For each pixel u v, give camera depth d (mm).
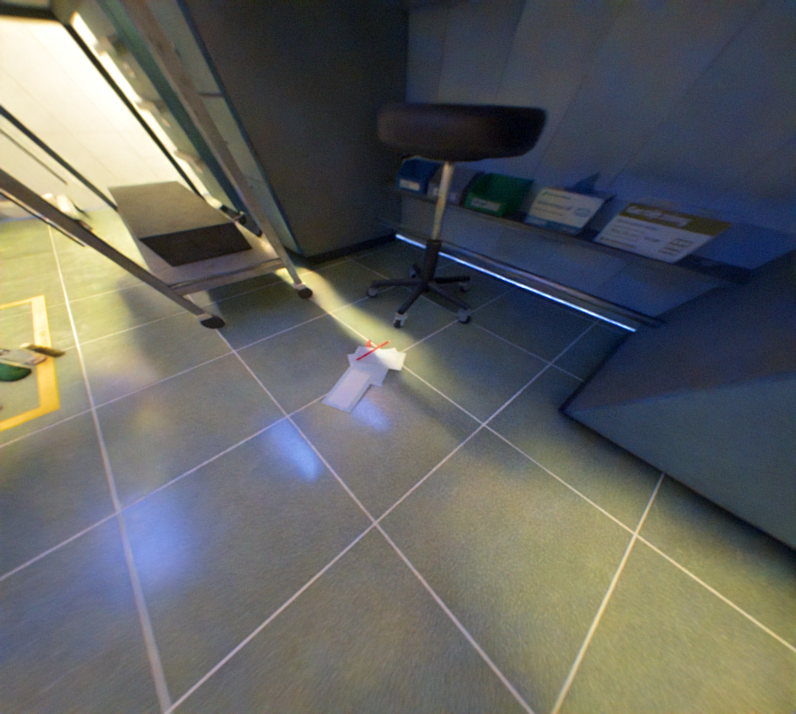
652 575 383
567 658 324
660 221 489
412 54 668
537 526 424
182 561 382
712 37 384
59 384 603
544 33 492
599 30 447
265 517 424
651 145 501
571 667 319
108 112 1246
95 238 432
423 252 1159
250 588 363
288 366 659
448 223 998
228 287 916
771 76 375
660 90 449
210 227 609
